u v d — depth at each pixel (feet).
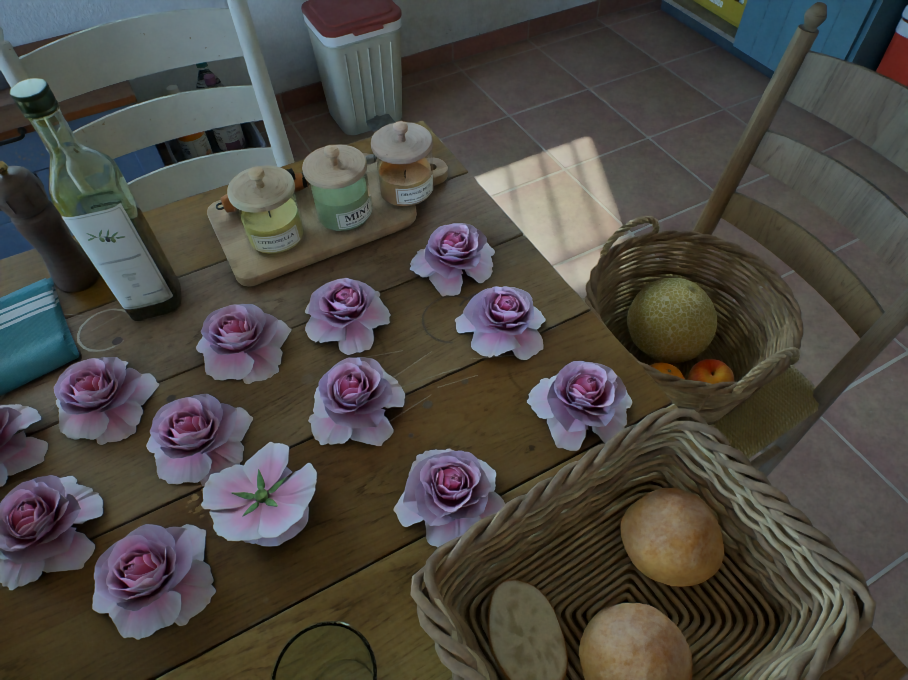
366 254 2.738
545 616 1.766
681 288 3.307
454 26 8.026
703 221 3.771
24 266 2.729
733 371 3.536
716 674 1.712
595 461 1.817
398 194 2.752
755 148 3.375
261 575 1.919
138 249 2.260
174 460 2.120
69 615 1.856
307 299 2.588
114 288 2.358
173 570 1.813
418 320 2.511
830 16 6.826
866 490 4.672
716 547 1.776
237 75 7.132
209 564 1.941
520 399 2.282
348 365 2.214
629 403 2.253
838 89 2.952
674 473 1.996
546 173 6.949
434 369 2.368
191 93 3.552
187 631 1.825
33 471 2.140
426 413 2.253
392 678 1.744
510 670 1.688
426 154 2.642
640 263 3.541
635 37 8.691
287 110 7.717
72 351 2.422
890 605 4.182
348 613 1.849
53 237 2.426
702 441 1.866
